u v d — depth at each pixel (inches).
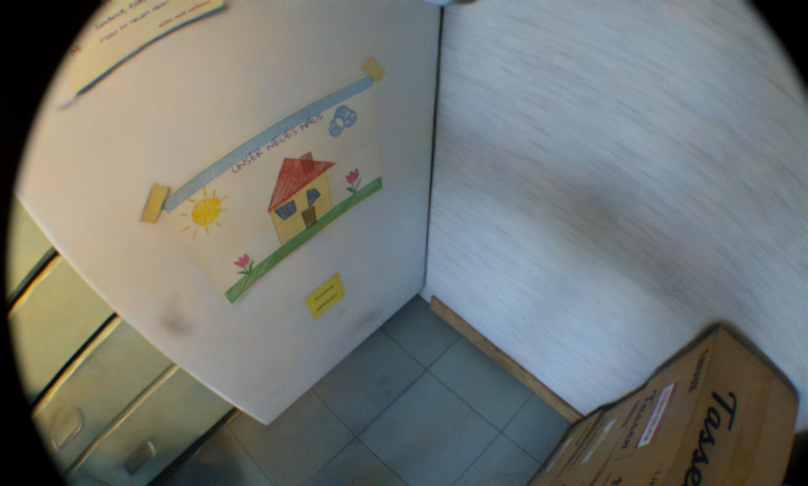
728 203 12.73
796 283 11.20
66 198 8.19
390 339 39.85
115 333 15.64
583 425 30.09
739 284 14.23
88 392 15.09
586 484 18.36
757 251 12.53
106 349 15.43
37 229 9.04
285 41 12.10
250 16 10.16
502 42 16.39
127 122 8.97
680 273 17.04
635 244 18.44
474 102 20.48
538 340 31.33
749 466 10.83
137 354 17.78
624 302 21.50
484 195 25.18
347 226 23.43
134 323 13.78
